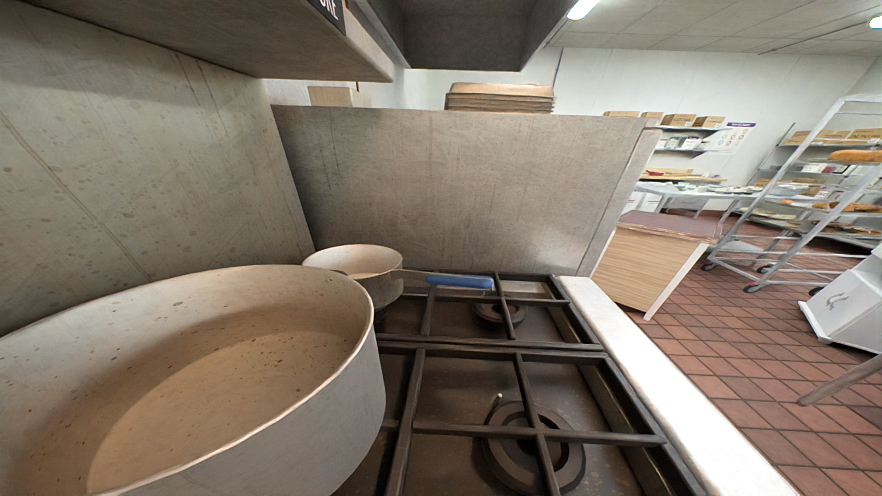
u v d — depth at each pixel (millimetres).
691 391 377
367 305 248
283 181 546
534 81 3822
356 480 312
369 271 641
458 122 530
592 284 667
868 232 1910
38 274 231
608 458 344
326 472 213
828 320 1694
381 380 290
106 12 229
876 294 1487
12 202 215
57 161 237
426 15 2147
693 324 1806
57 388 214
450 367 475
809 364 1495
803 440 1091
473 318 611
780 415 1193
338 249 580
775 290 2307
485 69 2347
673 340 1645
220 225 407
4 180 210
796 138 3927
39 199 229
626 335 487
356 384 207
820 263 2938
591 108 3995
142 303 264
